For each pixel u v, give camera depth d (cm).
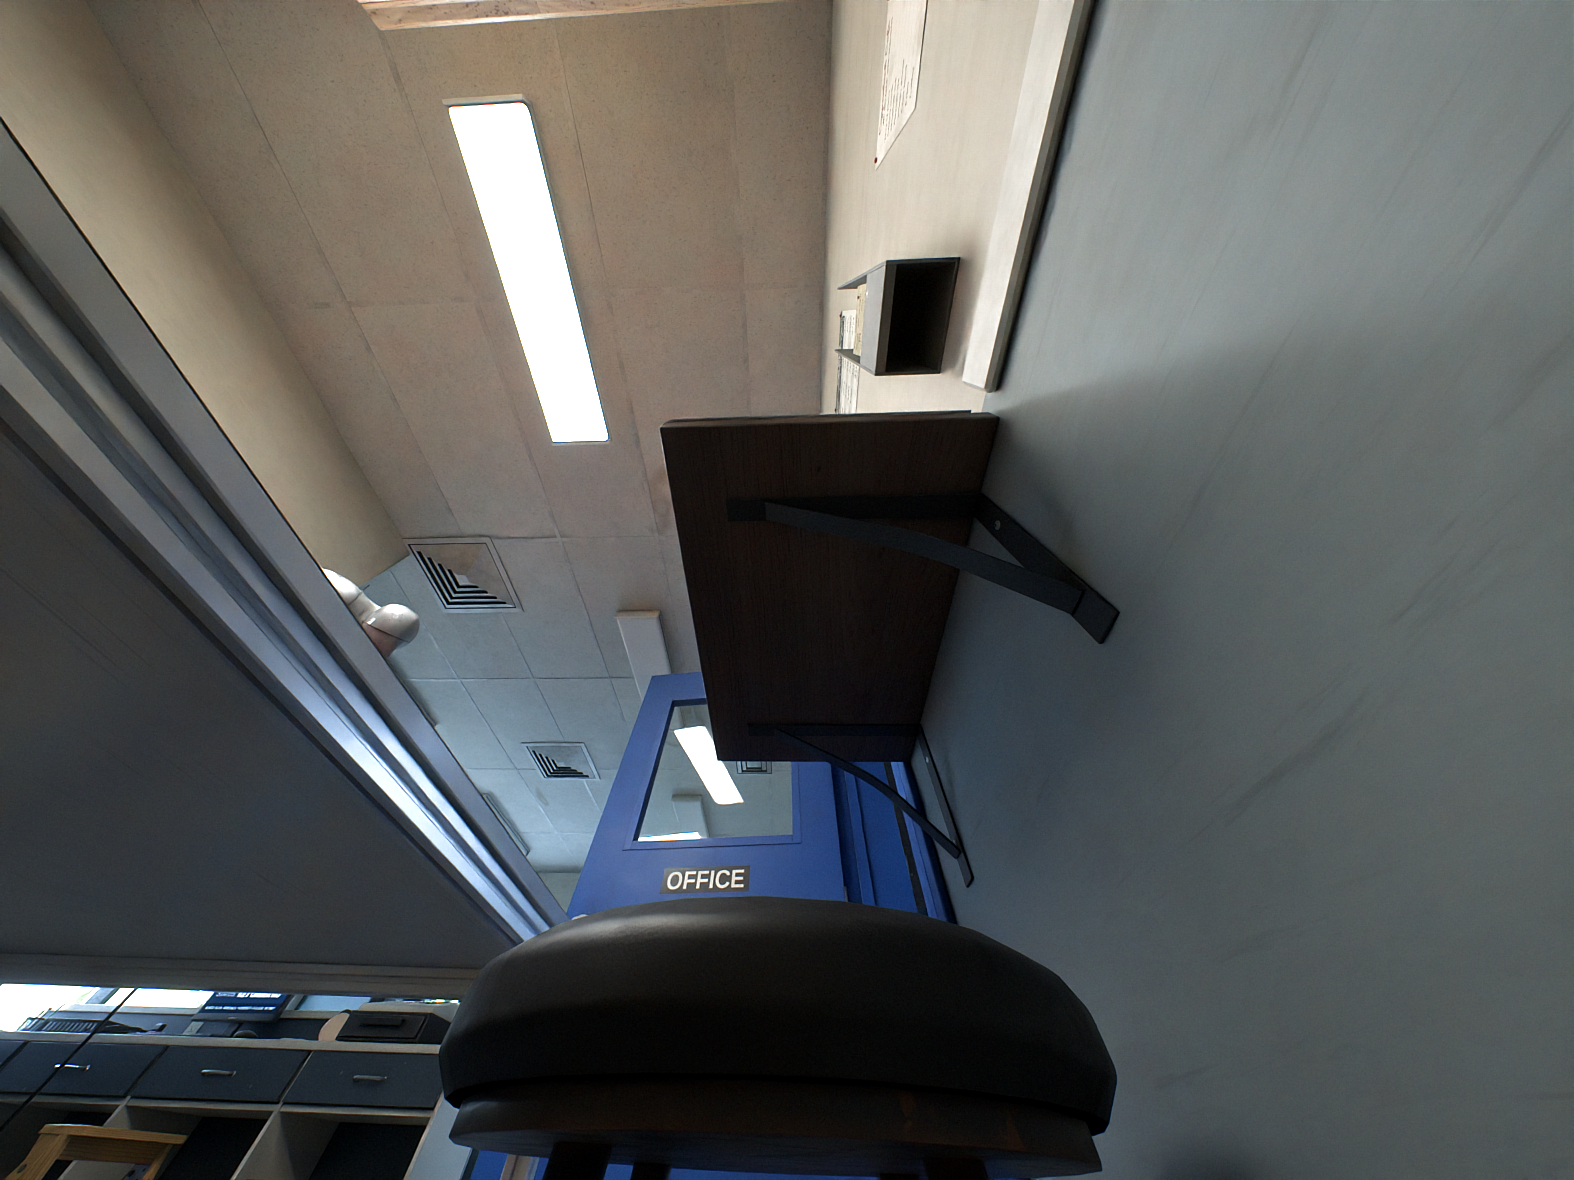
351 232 172.3
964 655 42.9
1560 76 9.8
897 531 33.4
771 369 196.5
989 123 36.3
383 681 36.3
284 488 193.9
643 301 183.0
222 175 163.5
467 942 71.0
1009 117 33.1
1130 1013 22.6
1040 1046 13.6
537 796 414.3
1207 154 17.9
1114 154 22.8
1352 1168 13.7
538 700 333.2
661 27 140.0
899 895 130.3
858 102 95.2
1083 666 25.7
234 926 69.5
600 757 374.6
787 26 139.2
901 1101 12.3
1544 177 10.0
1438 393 11.7
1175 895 19.8
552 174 160.9
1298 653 14.9
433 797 43.0
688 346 192.2
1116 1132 23.7
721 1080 12.4
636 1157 20.1
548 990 14.1
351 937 71.1
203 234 167.9
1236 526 16.9
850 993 12.7
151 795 46.2
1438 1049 11.8
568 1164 14.7
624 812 159.1
